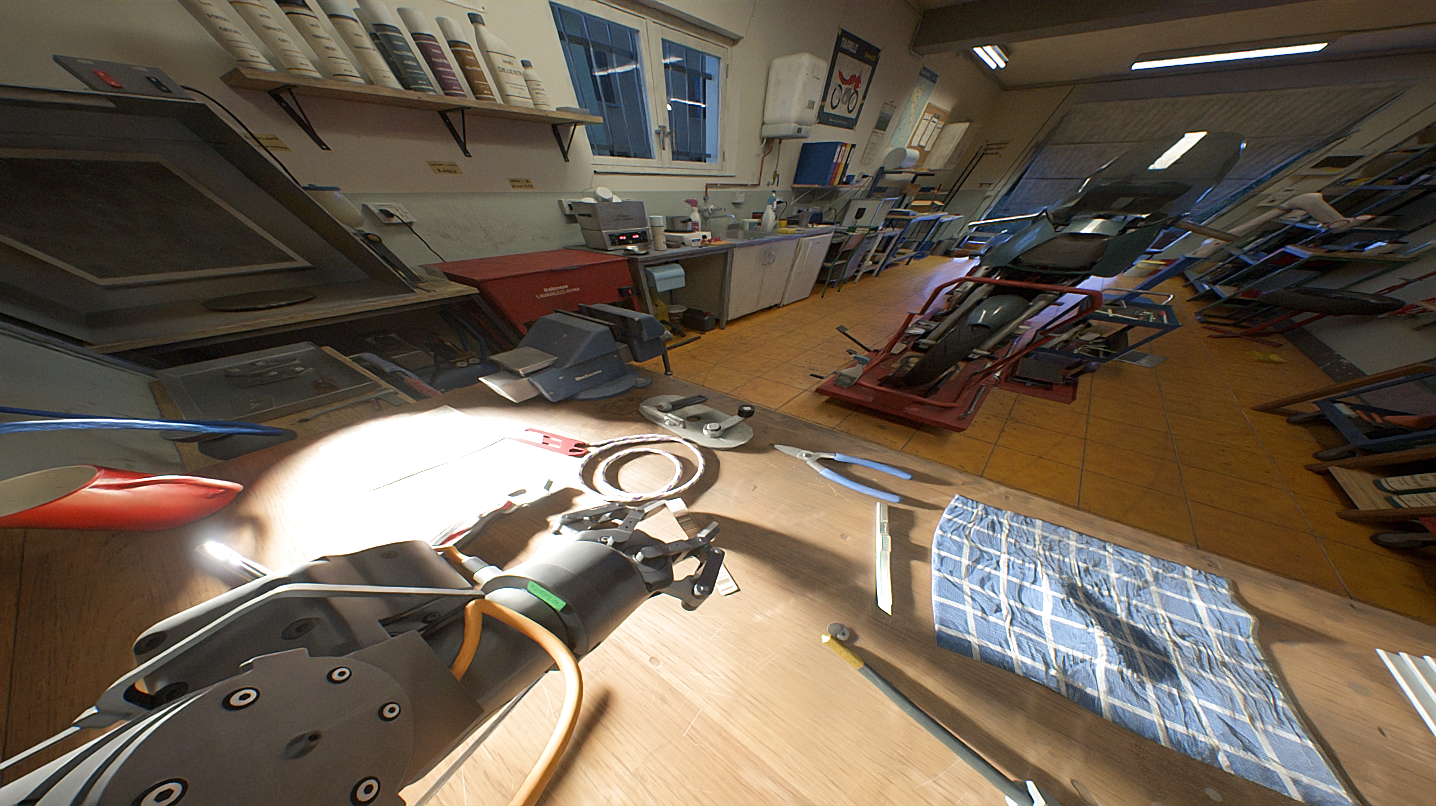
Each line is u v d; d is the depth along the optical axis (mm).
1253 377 1975
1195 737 188
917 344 1829
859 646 224
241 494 327
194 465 525
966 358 1762
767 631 231
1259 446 1444
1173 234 5657
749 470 361
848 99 2241
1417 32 2336
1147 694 203
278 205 919
